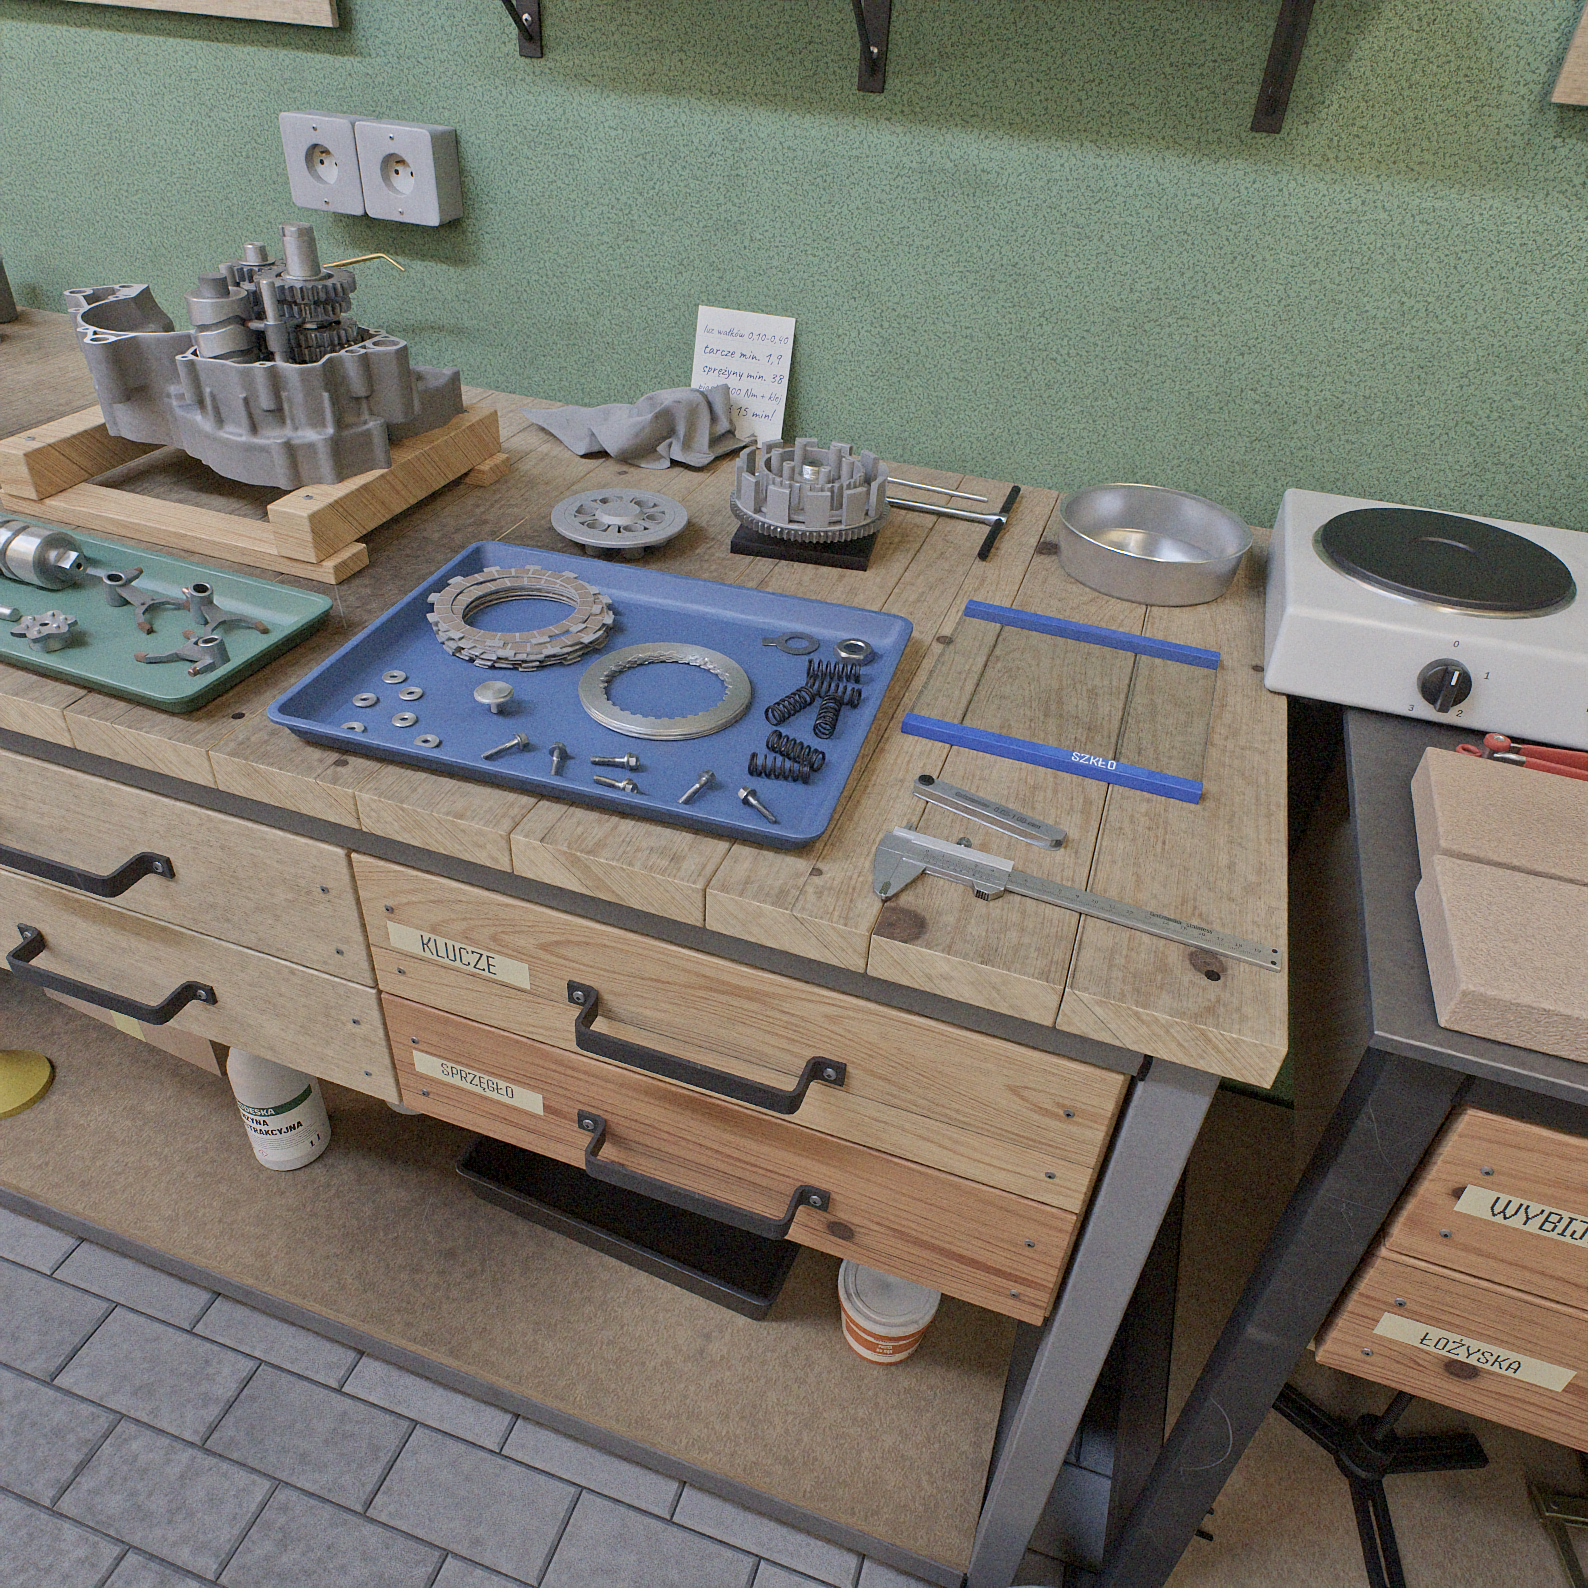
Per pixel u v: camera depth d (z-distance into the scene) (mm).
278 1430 1267
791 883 672
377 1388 1309
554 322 1270
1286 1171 1422
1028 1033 671
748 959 714
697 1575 1179
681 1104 817
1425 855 710
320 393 912
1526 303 974
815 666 867
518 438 1216
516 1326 1211
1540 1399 740
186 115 1279
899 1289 1179
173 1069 1449
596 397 1302
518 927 770
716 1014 752
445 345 1329
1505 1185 656
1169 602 980
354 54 1182
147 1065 1452
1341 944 971
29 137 1359
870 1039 717
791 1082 765
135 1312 1365
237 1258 1254
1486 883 657
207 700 778
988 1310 1255
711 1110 809
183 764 759
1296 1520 1103
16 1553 1160
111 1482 1217
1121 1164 705
